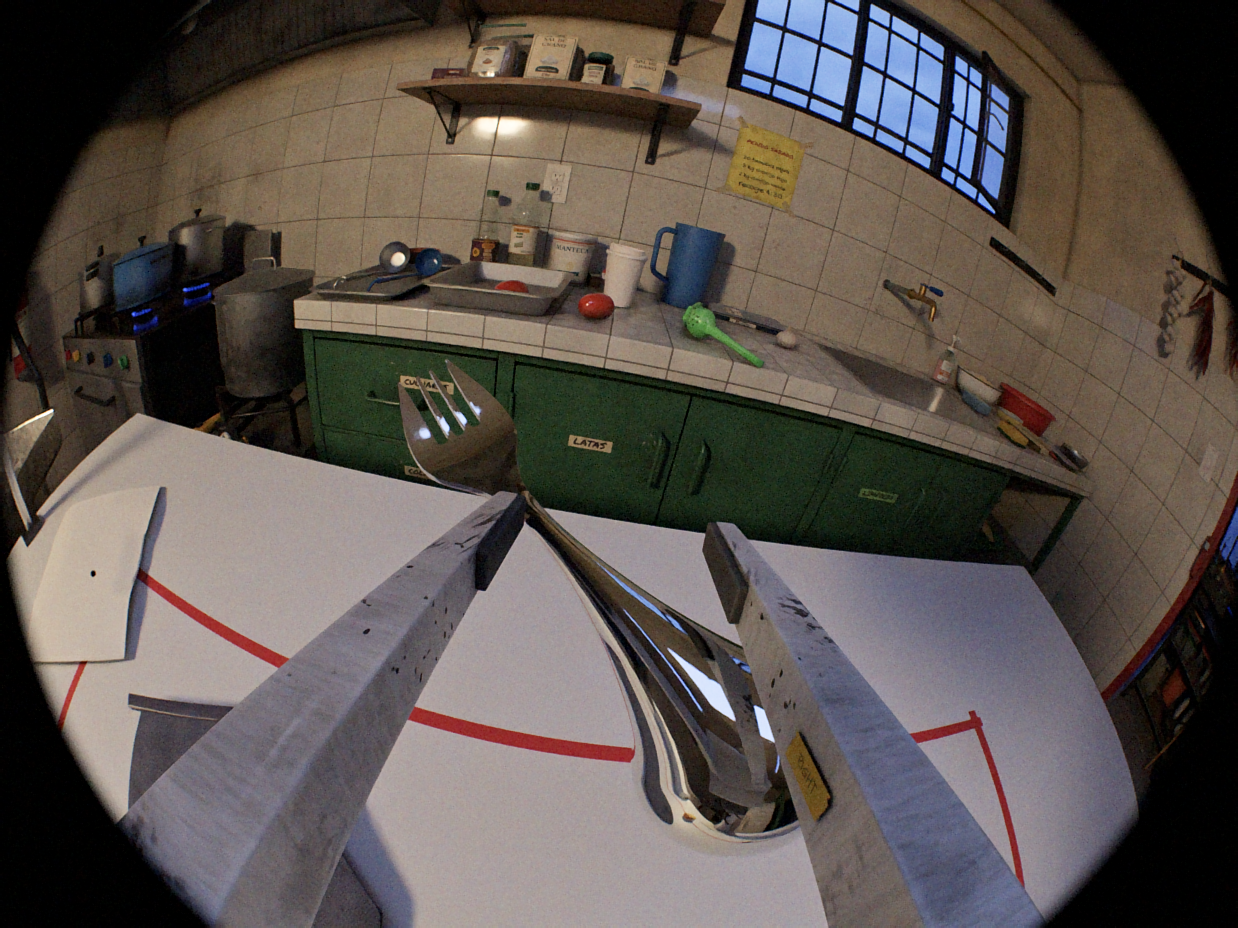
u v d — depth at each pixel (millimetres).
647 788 69
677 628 79
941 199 1007
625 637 79
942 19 600
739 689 69
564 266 1060
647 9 698
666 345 762
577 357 762
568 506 956
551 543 97
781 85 958
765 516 971
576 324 769
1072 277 1004
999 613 494
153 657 195
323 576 362
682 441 877
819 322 1264
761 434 867
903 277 1165
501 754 272
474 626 369
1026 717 318
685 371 775
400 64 812
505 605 398
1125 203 564
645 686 74
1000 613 494
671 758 66
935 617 476
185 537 321
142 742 114
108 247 622
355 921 109
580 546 96
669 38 824
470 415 848
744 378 779
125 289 528
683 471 912
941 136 931
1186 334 416
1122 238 653
